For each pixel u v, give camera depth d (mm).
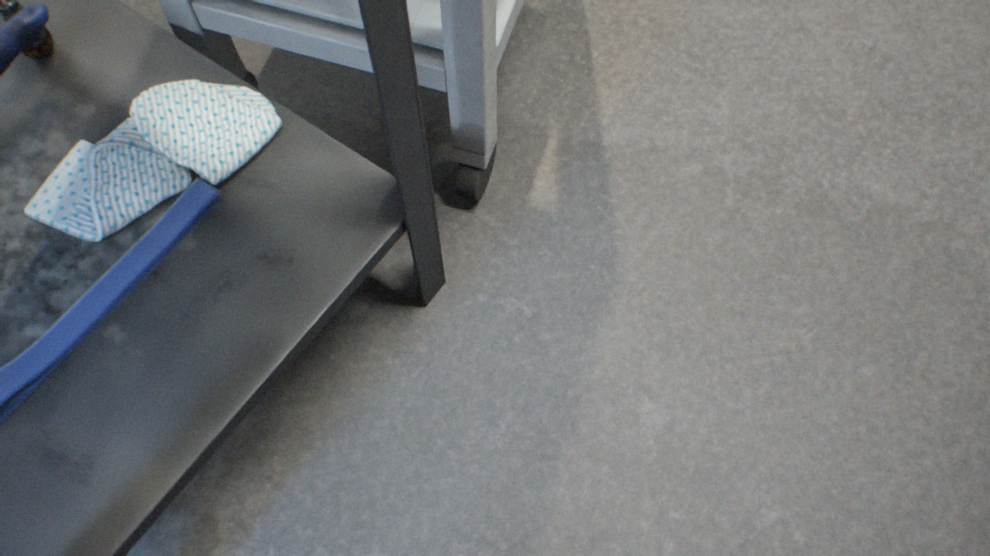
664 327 848
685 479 783
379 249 685
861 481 782
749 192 914
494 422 806
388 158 933
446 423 806
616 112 959
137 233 690
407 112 579
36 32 698
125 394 632
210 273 675
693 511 771
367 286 867
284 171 715
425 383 823
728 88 973
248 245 685
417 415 809
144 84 754
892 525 766
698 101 965
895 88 973
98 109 742
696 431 803
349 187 708
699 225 897
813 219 900
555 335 844
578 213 903
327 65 987
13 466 609
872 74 981
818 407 812
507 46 999
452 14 656
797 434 801
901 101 965
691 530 764
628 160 931
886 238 890
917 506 773
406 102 569
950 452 794
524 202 909
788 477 784
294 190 707
